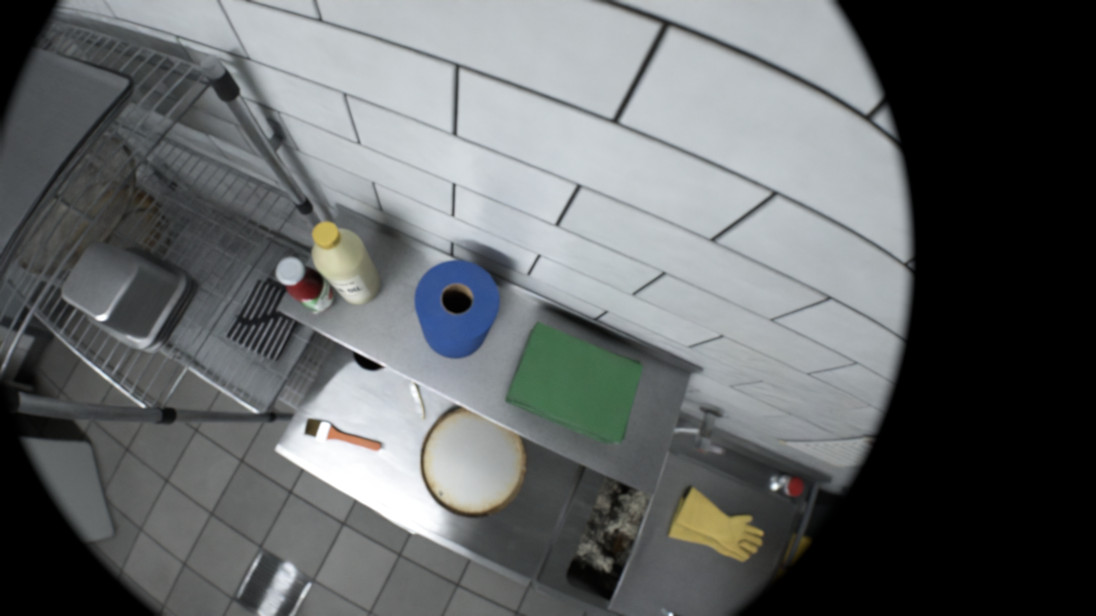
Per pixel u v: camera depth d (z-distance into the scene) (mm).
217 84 496
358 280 686
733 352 607
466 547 1027
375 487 1085
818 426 703
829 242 326
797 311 439
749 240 379
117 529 1745
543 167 437
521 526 1046
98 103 460
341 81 466
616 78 301
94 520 1633
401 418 1155
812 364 518
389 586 1701
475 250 730
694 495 1040
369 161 615
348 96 489
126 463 1878
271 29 434
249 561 1728
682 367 748
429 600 1678
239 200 1267
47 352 2086
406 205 697
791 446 877
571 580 1032
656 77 282
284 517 1810
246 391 1158
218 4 431
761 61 235
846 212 289
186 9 465
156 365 2075
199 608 1624
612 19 261
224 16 447
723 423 979
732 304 494
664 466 1086
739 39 229
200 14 463
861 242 304
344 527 1798
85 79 479
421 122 471
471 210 602
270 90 559
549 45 303
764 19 210
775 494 1038
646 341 738
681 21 239
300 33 419
